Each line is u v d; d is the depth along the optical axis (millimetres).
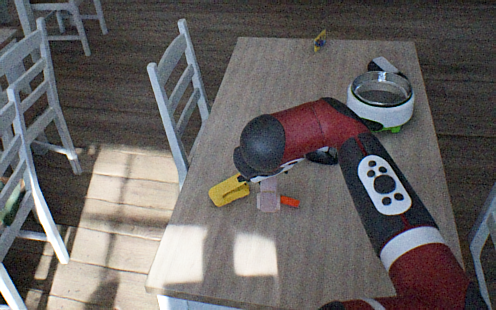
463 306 531
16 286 1973
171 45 1860
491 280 1759
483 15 3596
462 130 2523
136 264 2019
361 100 1472
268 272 1098
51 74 2265
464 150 2391
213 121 1618
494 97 2731
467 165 2299
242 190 1305
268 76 1820
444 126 2568
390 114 1427
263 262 1124
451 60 3115
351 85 1525
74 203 2363
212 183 1369
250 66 1895
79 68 3525
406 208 660
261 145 842
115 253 2079
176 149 1817
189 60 2029
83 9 4464
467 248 1404
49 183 2503
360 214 711
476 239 1401
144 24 4055
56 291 1932
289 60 1904
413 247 615
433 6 3813
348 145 784
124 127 2864
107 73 3425
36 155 2712
